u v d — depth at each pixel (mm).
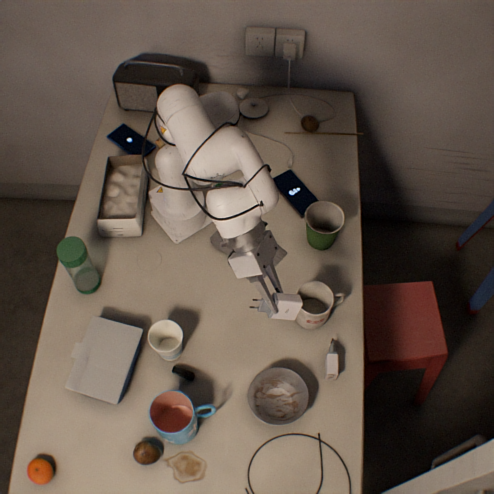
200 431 1196
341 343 1306
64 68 1738
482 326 2116
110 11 1529
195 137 945
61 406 1217
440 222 2362
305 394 1193
